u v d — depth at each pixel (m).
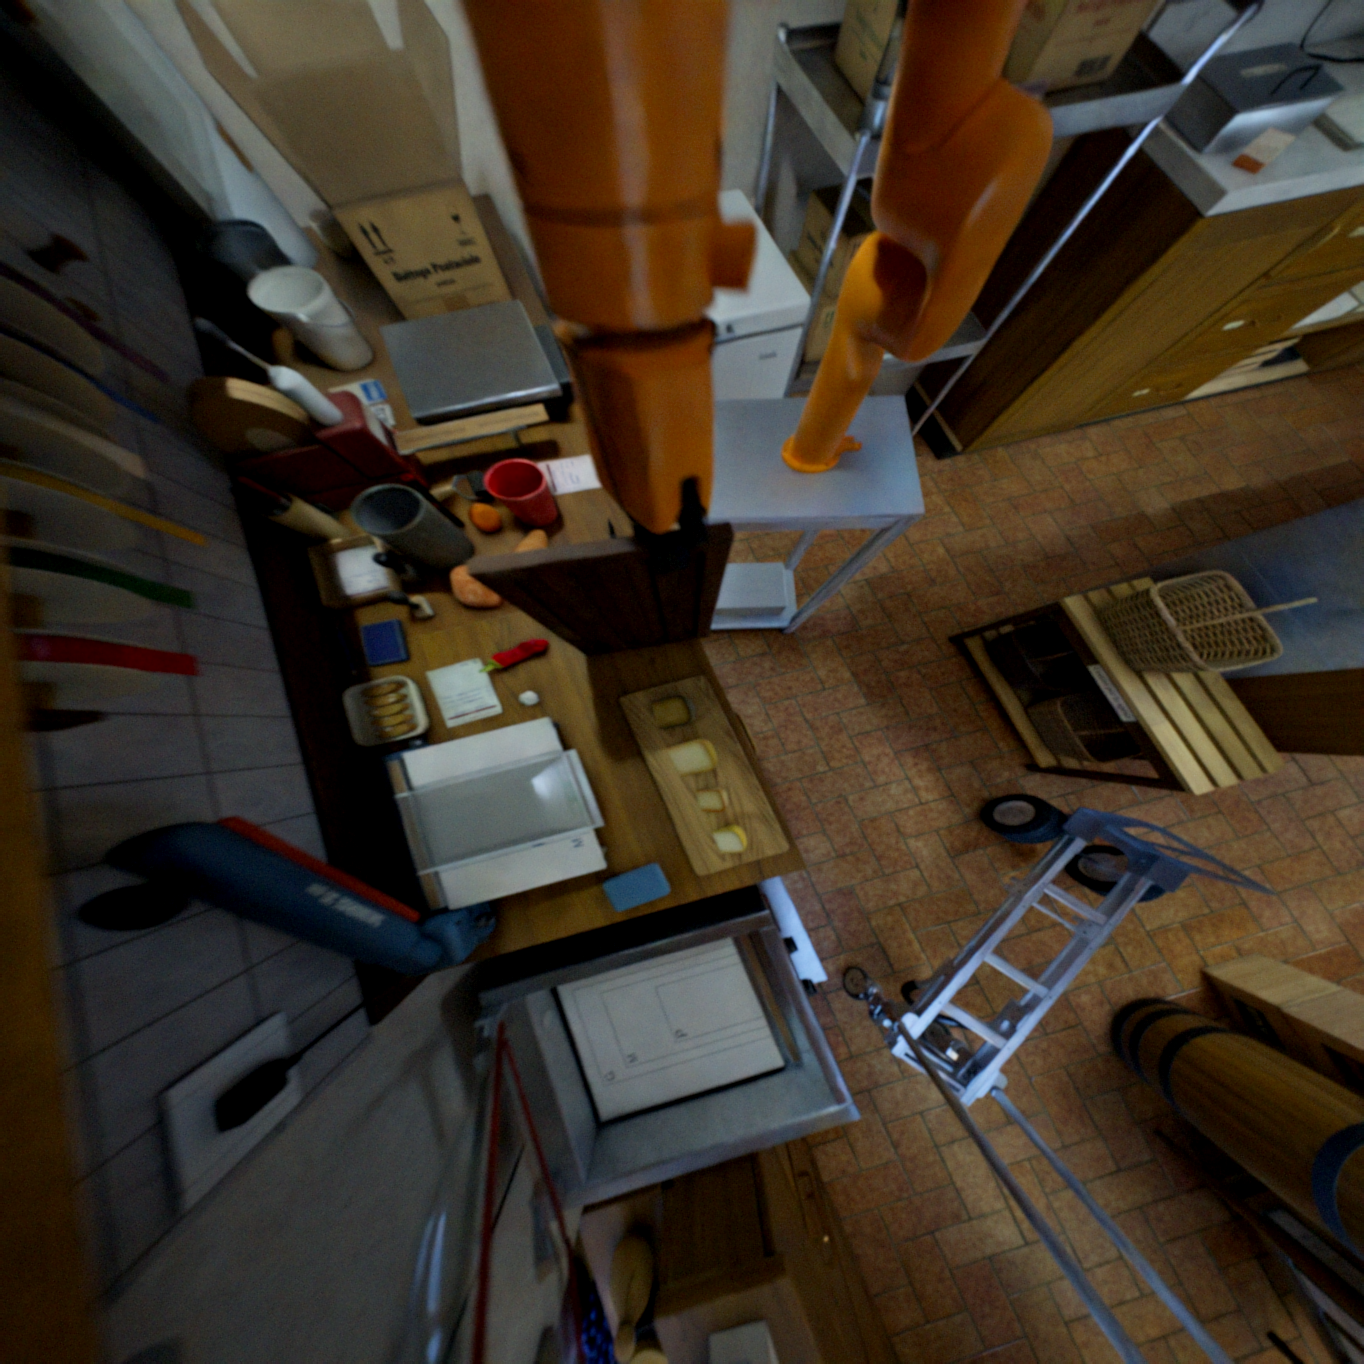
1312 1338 1.144
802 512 0.667
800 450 0.650
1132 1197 1.209
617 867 0.558
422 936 0.436
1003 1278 1.171
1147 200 0.909
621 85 0.087
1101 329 1.109
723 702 0.604
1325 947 1.345
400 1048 0.471
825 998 1.315
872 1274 1.173
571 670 0.614
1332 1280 0.899
